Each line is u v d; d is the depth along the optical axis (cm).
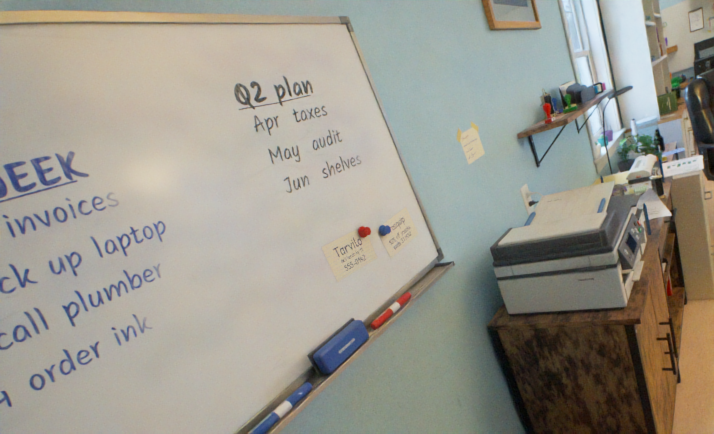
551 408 136.7
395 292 96.7
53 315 47.5
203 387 60.3
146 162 56.4
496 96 152.0
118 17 54.7
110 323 51.8
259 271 69.0
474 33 141.7
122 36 55.2
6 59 45.8
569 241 107.6
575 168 226.1
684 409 168.1
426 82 115.7
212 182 63.6
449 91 125.4
